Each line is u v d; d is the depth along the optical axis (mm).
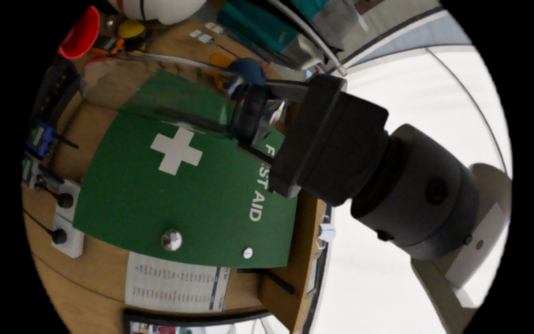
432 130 530
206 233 209
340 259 760
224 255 219
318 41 452
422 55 582
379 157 62
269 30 511
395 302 411
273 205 301
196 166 216
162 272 248
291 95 121
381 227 66
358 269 654
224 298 322
